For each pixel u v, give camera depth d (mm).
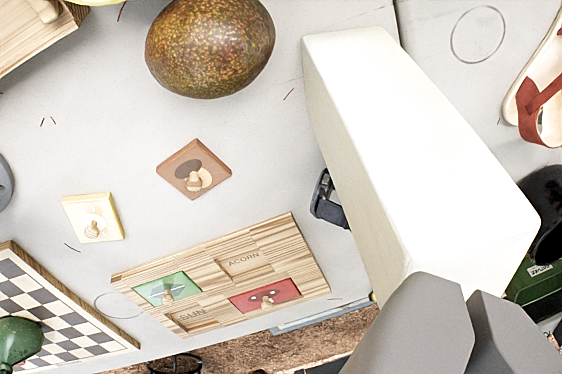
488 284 188
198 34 211
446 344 81
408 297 94
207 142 350
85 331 507
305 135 367
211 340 605
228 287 487
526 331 94
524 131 358
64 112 297
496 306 101
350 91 236
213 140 350
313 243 480
